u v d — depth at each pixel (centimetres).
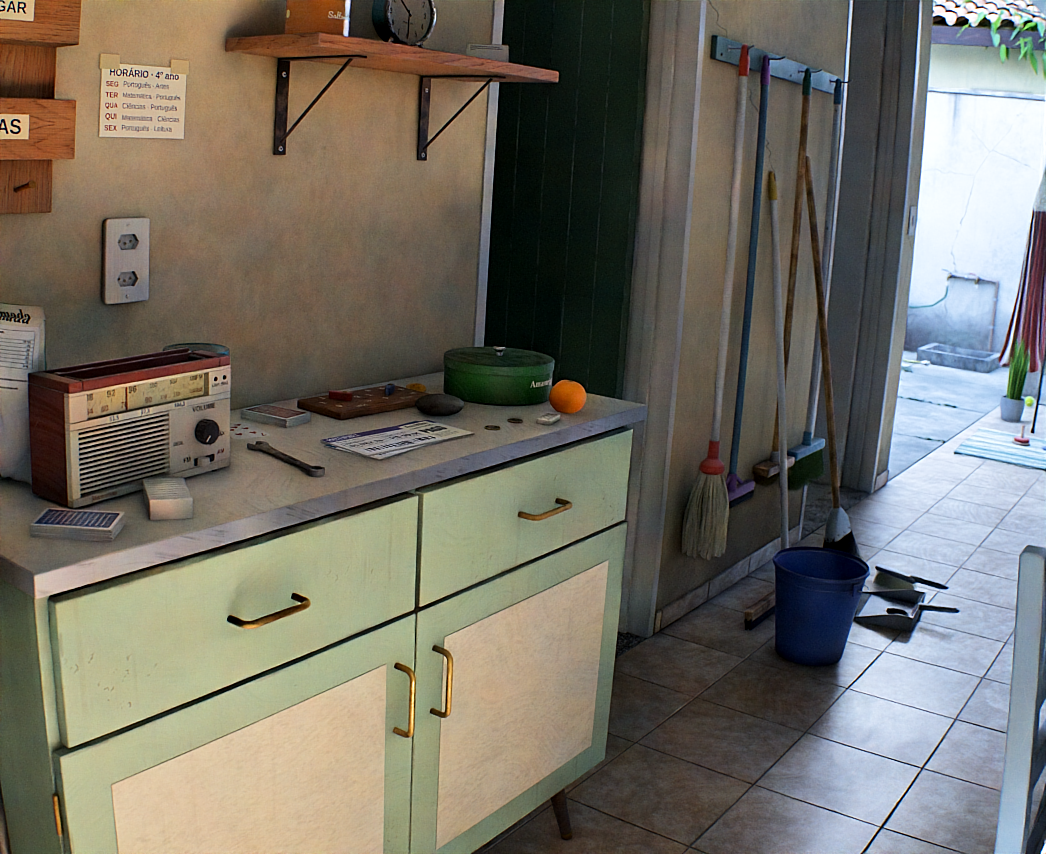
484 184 212.7
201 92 155.4
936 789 229.3
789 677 284.9
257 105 164.5
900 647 305.9
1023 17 905.9
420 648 153.5
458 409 173.9
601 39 283.2
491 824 177.4
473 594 161.8
